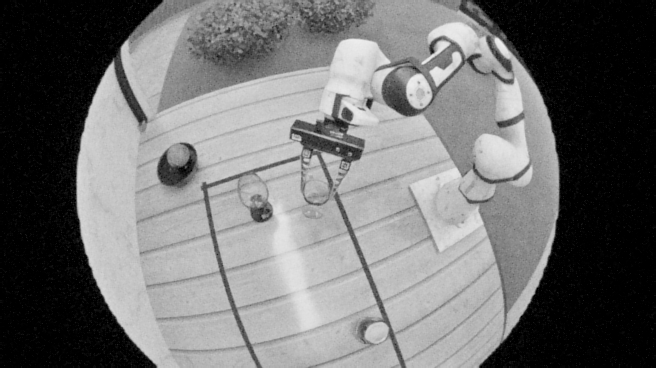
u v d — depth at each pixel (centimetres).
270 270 65.4
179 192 72.9
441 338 57.4
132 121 74.0
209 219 70.1
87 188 34.2
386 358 55.0
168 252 63.7
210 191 74.2
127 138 68.7
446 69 36.7
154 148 79.6
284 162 80.8
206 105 90.3
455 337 57.1
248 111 89.7
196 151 73.1
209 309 58.0
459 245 72.5
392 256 69.8
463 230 73.5
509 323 92.7
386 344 57.3
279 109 91.1
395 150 87.0
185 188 73.7
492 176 46.8
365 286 65.4
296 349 55.6
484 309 61.2
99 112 41.0
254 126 86.6
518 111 39.4
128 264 51.1
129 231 59.1
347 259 68.6
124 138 65.8
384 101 41.8
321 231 71.8
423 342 57.2
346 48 39.0
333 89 42.8
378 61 42.3
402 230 73.7
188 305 57.3
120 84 55.7
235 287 62.1
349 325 59.9
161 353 40.2
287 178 78.4
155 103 185.9
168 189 72.9
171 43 243.2
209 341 53.1
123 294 39.7
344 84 41.9
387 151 86.4
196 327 54.5
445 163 86.9
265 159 80.8
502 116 44.1
